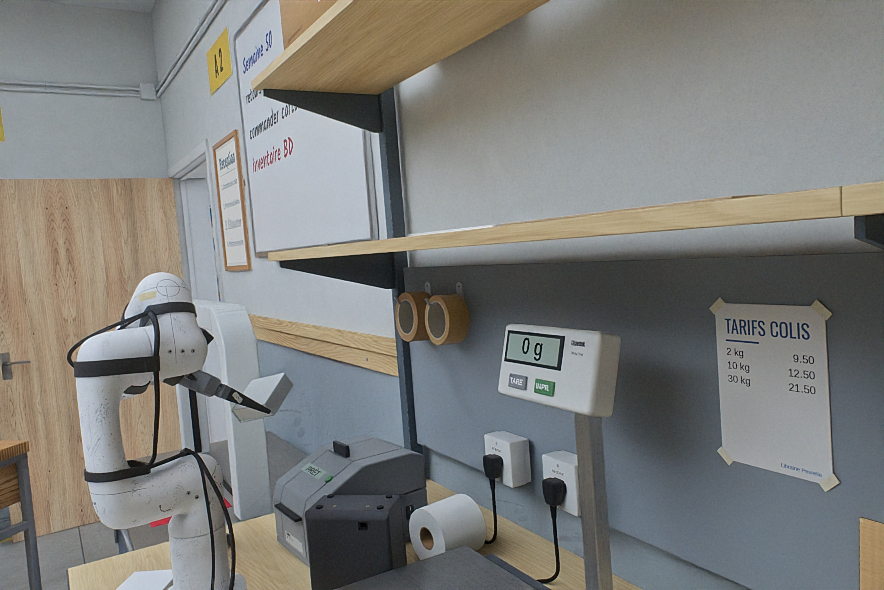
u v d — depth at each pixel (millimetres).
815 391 816
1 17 4043
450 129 1510
